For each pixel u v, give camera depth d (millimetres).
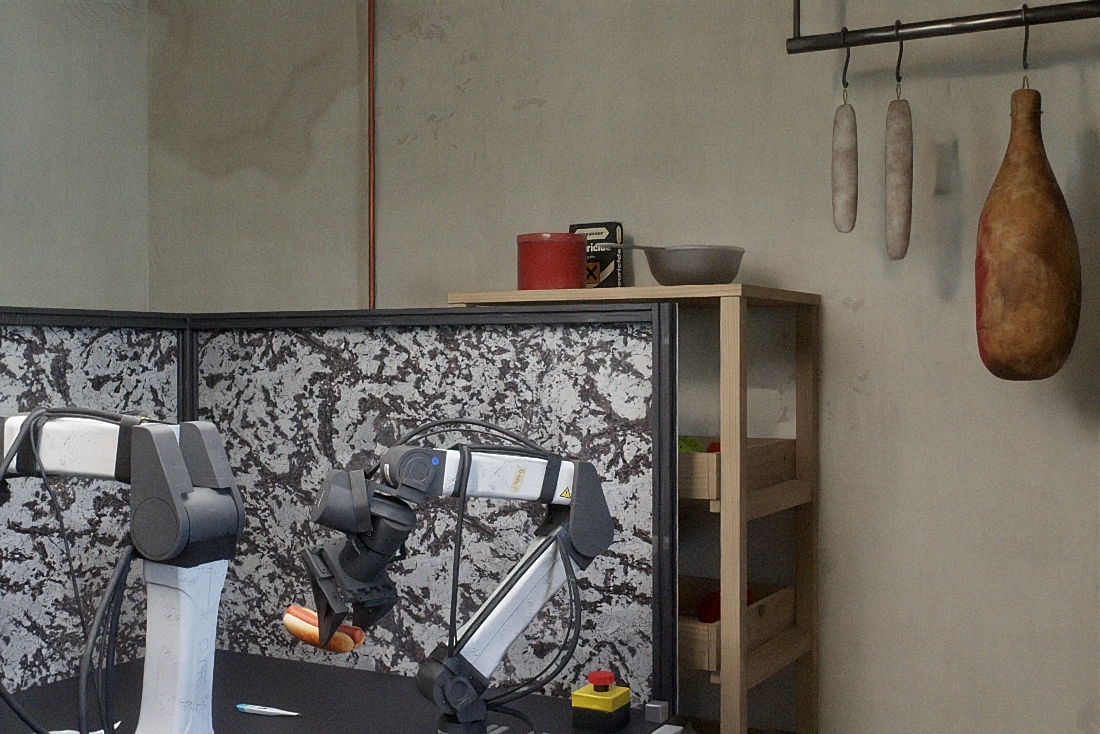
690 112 2556
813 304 2398
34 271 2992
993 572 2276
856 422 2395
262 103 3104
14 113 2944
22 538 2170
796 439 2413
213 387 2481
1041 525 2236
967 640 2298
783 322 2464
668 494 1996
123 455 1196
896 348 2358
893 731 2364
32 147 2987
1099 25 2186
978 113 2285
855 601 2397
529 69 2738
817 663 2423
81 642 2282
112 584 1139
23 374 2172
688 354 2561
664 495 1999
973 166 2289
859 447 2393
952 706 2311
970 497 2295
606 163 2649
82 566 2284
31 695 2138
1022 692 2252
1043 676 2235
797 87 2448
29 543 2183
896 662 2360
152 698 1195
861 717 2393
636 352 2053
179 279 3241
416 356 2255
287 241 3067
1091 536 2196
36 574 2196
